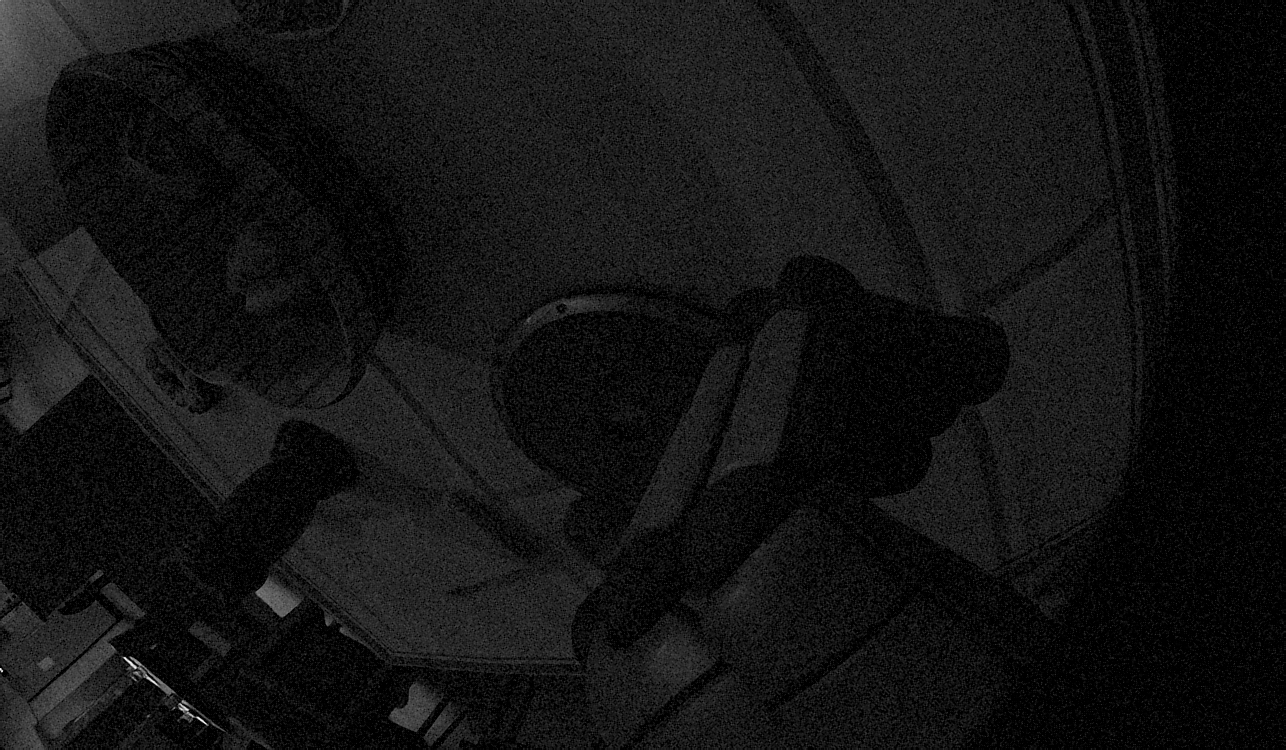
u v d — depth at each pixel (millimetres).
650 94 237
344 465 486
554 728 2215
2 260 449
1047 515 129
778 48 196
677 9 215
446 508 427
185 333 404
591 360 297
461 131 301
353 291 302
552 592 424
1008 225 146
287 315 354
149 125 363
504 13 261
